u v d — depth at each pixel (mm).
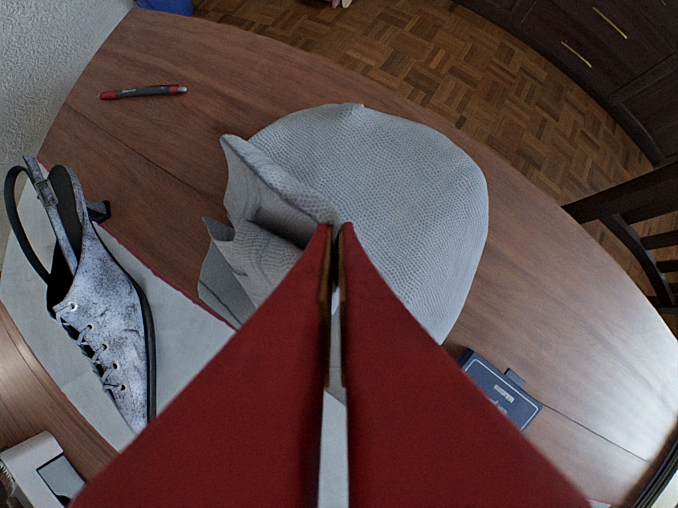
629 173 913
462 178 136
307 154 140
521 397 198
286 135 142
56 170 167
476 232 151
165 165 226
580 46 713
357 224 137
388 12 964
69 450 237
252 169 93
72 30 650
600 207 383
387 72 966
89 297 168
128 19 231
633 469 201
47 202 135
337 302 122
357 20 970
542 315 212
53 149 235
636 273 913
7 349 242
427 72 959
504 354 214
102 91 231
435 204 137
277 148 141
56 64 691
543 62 932
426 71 959
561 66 902
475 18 946
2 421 249
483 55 947
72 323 157
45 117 800
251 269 125
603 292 208
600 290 208
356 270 58
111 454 232
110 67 231
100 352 173
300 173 139
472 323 215
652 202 276
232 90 224
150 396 201
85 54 801
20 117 665
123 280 202
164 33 228
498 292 214
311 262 63
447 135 216
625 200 323
